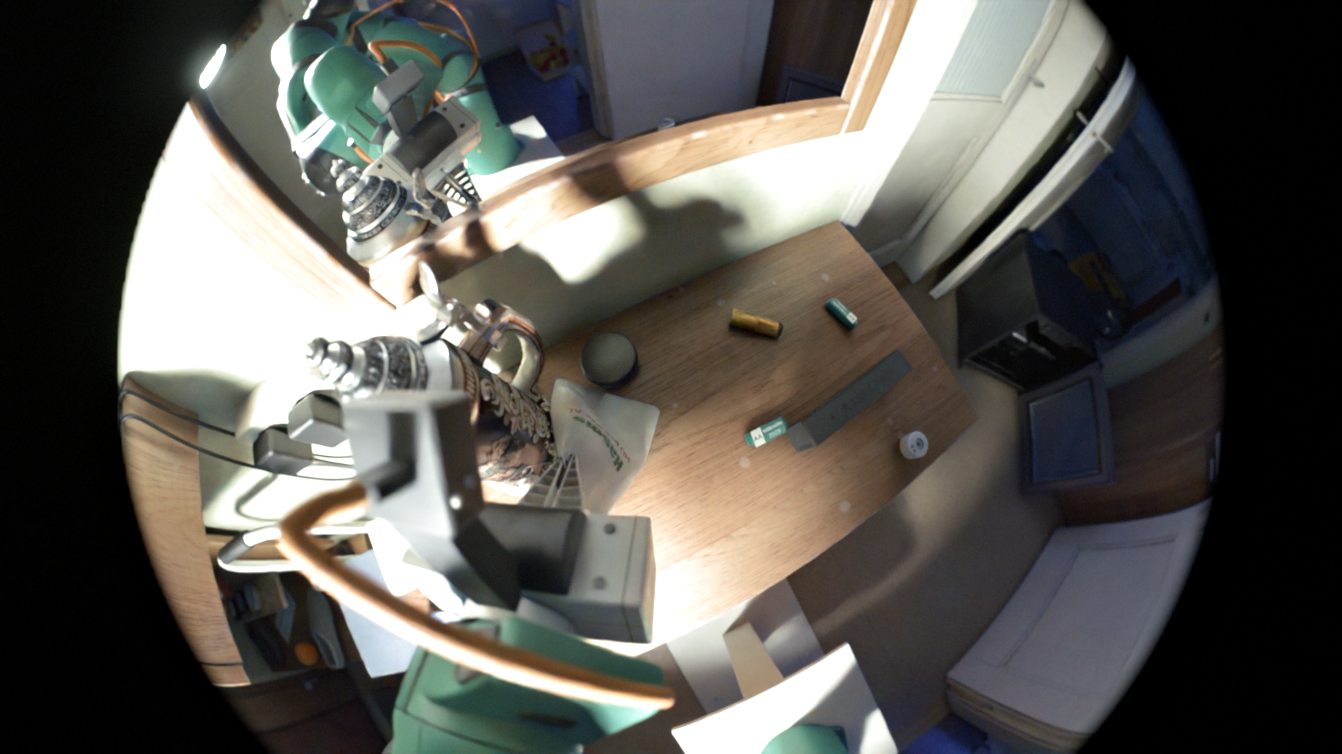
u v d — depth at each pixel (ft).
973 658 2.633
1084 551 2.401
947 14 0.569
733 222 1.283
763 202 1.249
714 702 2.832
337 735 1.614
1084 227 5.554
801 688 1.424
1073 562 2.462
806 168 1.160
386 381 0.499
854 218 1.706
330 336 0.712
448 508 0.283
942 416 1.304
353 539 2.107
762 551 1.153
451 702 0.252
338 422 0.742
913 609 3.138
